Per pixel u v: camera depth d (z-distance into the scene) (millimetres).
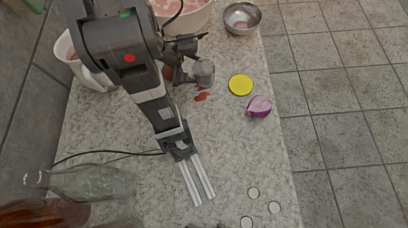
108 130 607
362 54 1683
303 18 1852
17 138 473
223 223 506
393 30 1781
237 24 763
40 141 535
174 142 495
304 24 1823
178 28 692
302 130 1428
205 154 575
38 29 558
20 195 469
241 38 742
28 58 519
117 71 245
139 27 213
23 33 511
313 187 1279
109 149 584
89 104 643
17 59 489
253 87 660
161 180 549
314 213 1220
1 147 439
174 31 709
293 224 504
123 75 253
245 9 756
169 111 354
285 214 513
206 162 566
